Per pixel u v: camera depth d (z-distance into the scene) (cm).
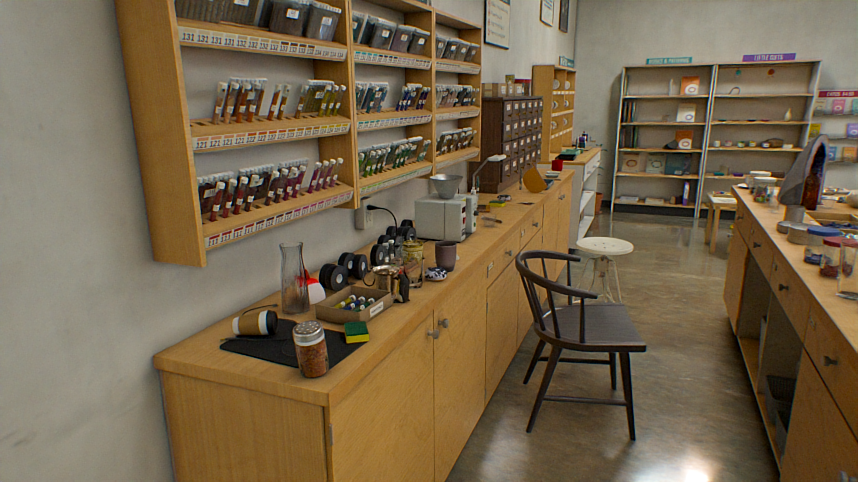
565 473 229.0
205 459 140.3
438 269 191.9
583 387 295.1
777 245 229.5
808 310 191.2
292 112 177.0
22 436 110.0
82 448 122.0
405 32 229.6
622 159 729.3
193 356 135.9
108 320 124.7
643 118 707.9
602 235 607.4
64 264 114.3
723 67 662.5
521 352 335.0
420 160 254.9
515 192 356.0
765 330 259.5
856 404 143.9
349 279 191.1
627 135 719.8
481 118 341.1
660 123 676.2
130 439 133.3
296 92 178.1
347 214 218.2
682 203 705.3
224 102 140.7
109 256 123.5
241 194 141.4
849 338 143.6
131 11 117.9
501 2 385.7
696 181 703.3
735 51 655.2
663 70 686.3
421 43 236.6
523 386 296.3
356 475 137.9
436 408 190.1
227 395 131.6
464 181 350.9
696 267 494.8
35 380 111.2
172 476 146.7
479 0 345.4
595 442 249.0
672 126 697.9
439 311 183.9
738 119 661.8
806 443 179.8
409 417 167.5
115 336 126.8
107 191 121.6
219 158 149.3
